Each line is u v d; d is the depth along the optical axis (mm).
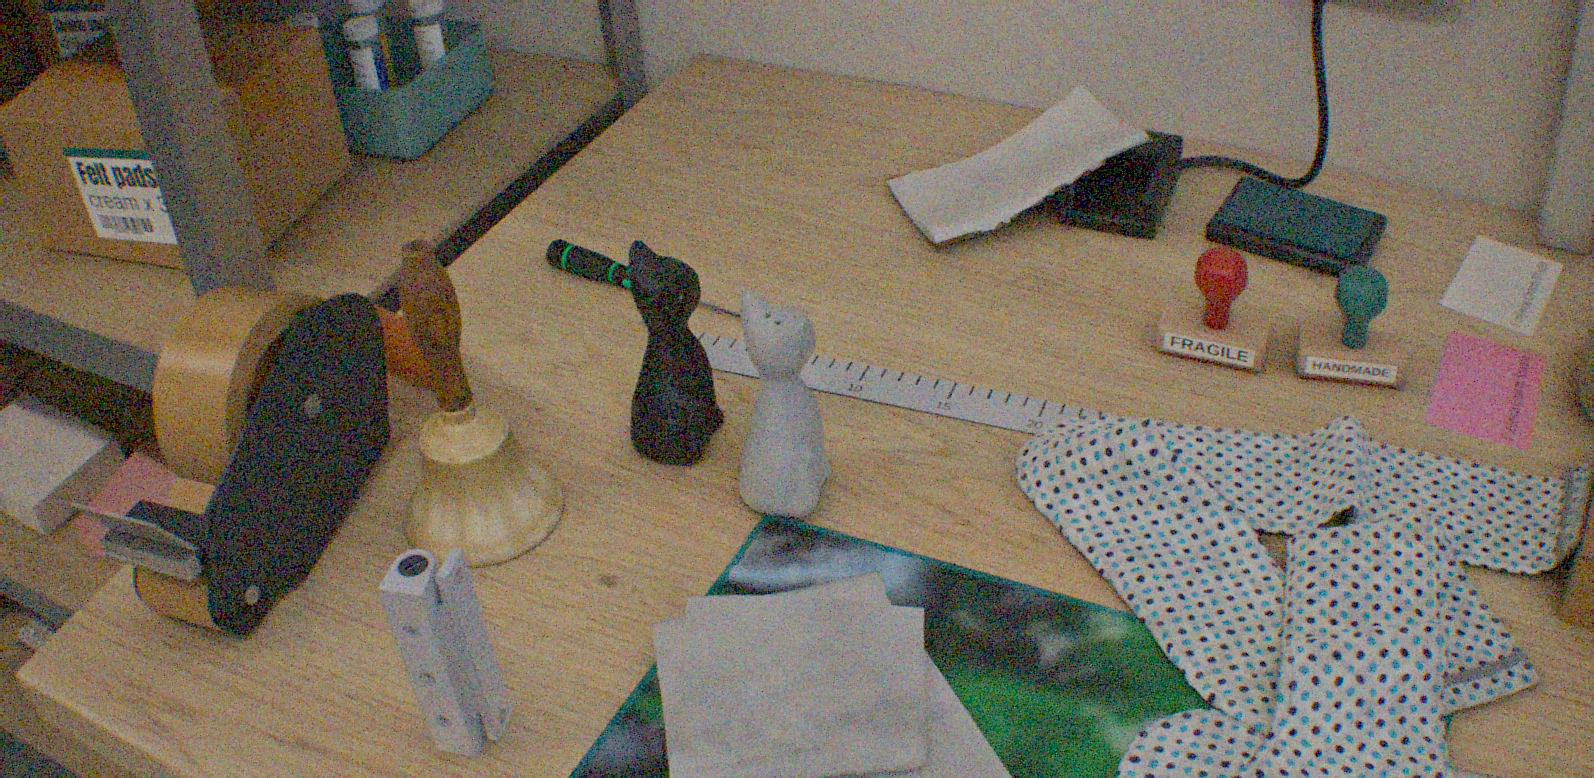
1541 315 817
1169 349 808
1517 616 641
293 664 681
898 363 826
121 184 969
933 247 913
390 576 579
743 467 729
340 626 699
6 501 1379
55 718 689
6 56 1287
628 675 664
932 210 927
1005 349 828
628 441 791
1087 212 910
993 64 1043
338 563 733
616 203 981
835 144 1021
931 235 909
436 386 699
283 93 995
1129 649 651
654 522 741
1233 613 654
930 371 818
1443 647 586
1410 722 589
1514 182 902
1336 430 726
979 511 730
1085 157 906
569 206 983
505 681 666
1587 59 786
